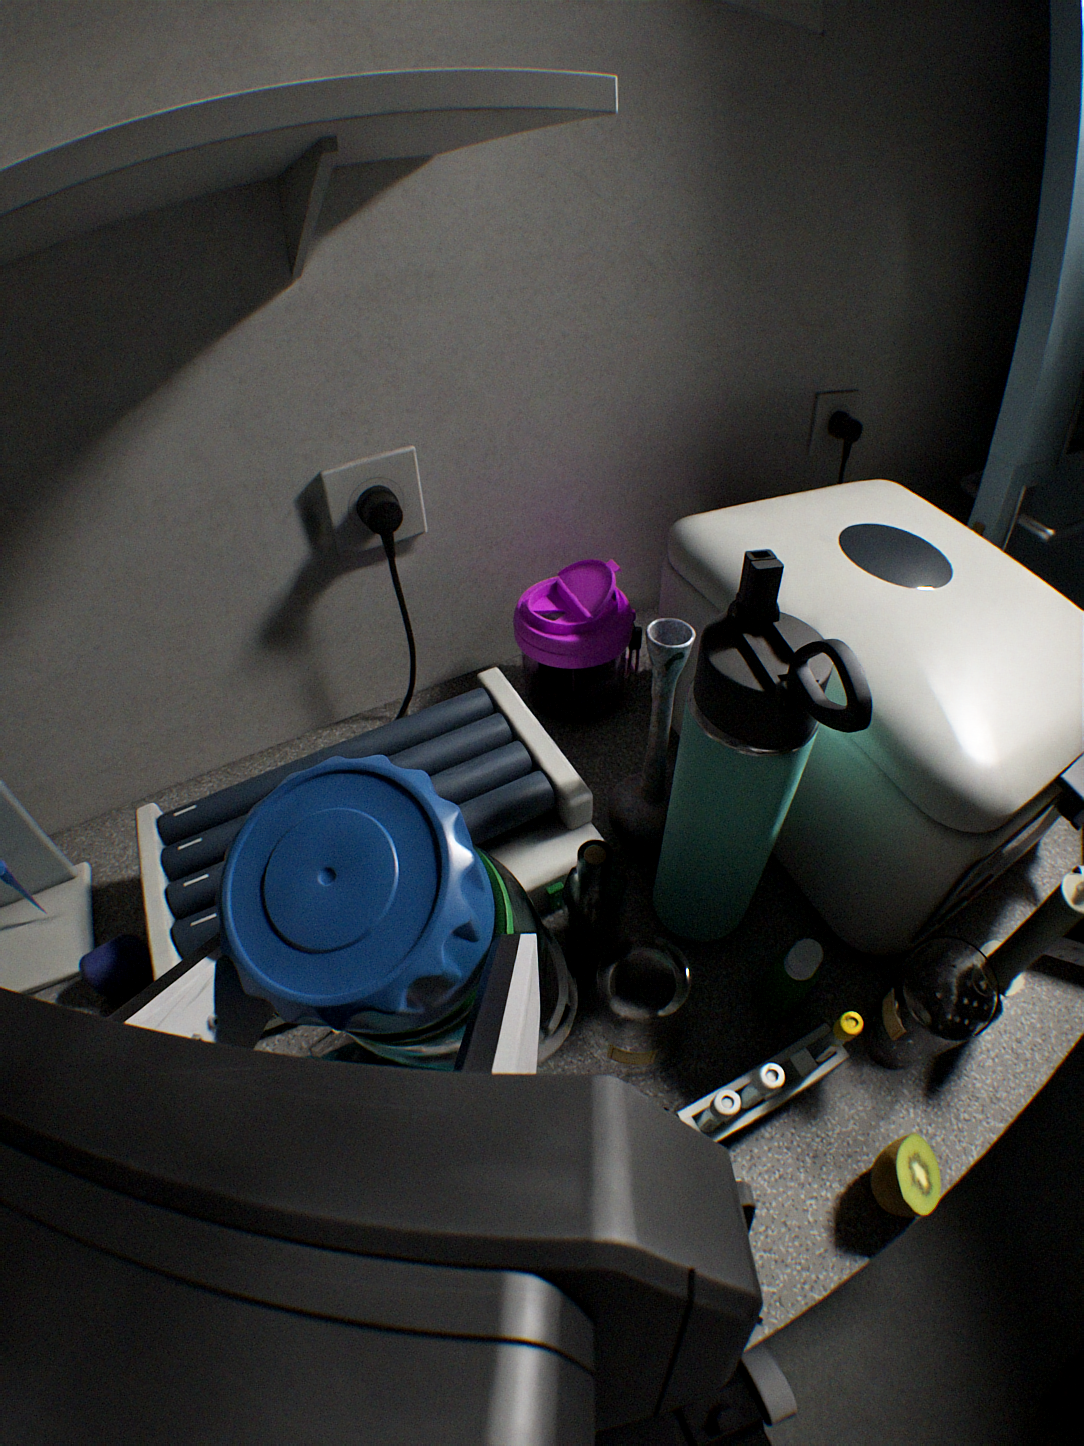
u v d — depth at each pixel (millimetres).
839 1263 283
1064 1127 924
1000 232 635
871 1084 372
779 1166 339
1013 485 632
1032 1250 746
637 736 625
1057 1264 701
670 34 348
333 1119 54
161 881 412
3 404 321
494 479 575
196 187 259
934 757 326
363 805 119
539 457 582
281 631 564
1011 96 475
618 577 725
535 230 438
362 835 115
